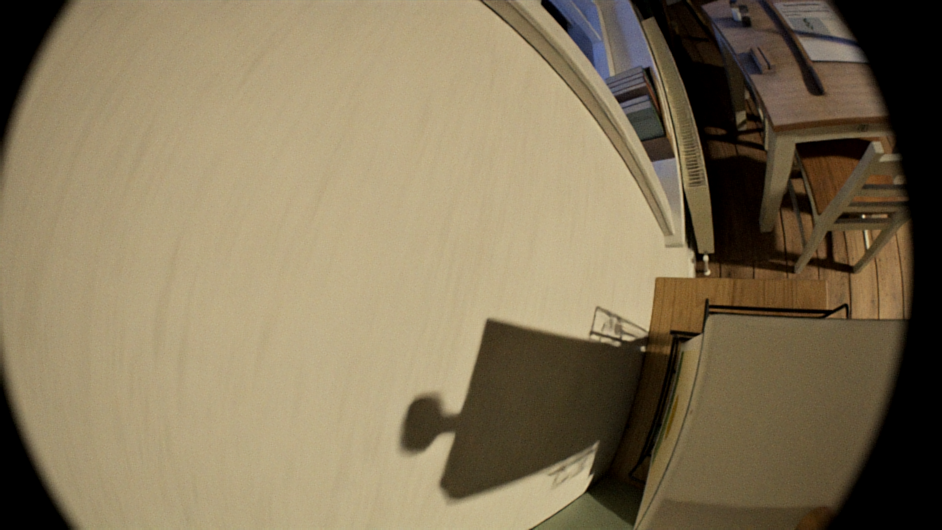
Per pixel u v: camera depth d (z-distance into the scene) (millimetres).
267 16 84
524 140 192
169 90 62
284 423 97
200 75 70
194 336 77
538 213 199
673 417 123
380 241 128
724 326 52
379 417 125
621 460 352
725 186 845
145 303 64
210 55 71
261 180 95
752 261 689
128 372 54
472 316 161
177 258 74
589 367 258
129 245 59
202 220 80
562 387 225
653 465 130
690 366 112
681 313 368
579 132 249
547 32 186
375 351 126
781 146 313
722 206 853
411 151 137
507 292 178
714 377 50
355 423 118
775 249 594
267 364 96
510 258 180
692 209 601
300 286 106
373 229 126
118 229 55
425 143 142
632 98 475
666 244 489
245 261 92
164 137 65
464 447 158
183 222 75
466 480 160
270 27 86
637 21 627
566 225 223
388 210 130
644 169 327
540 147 204
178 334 73
